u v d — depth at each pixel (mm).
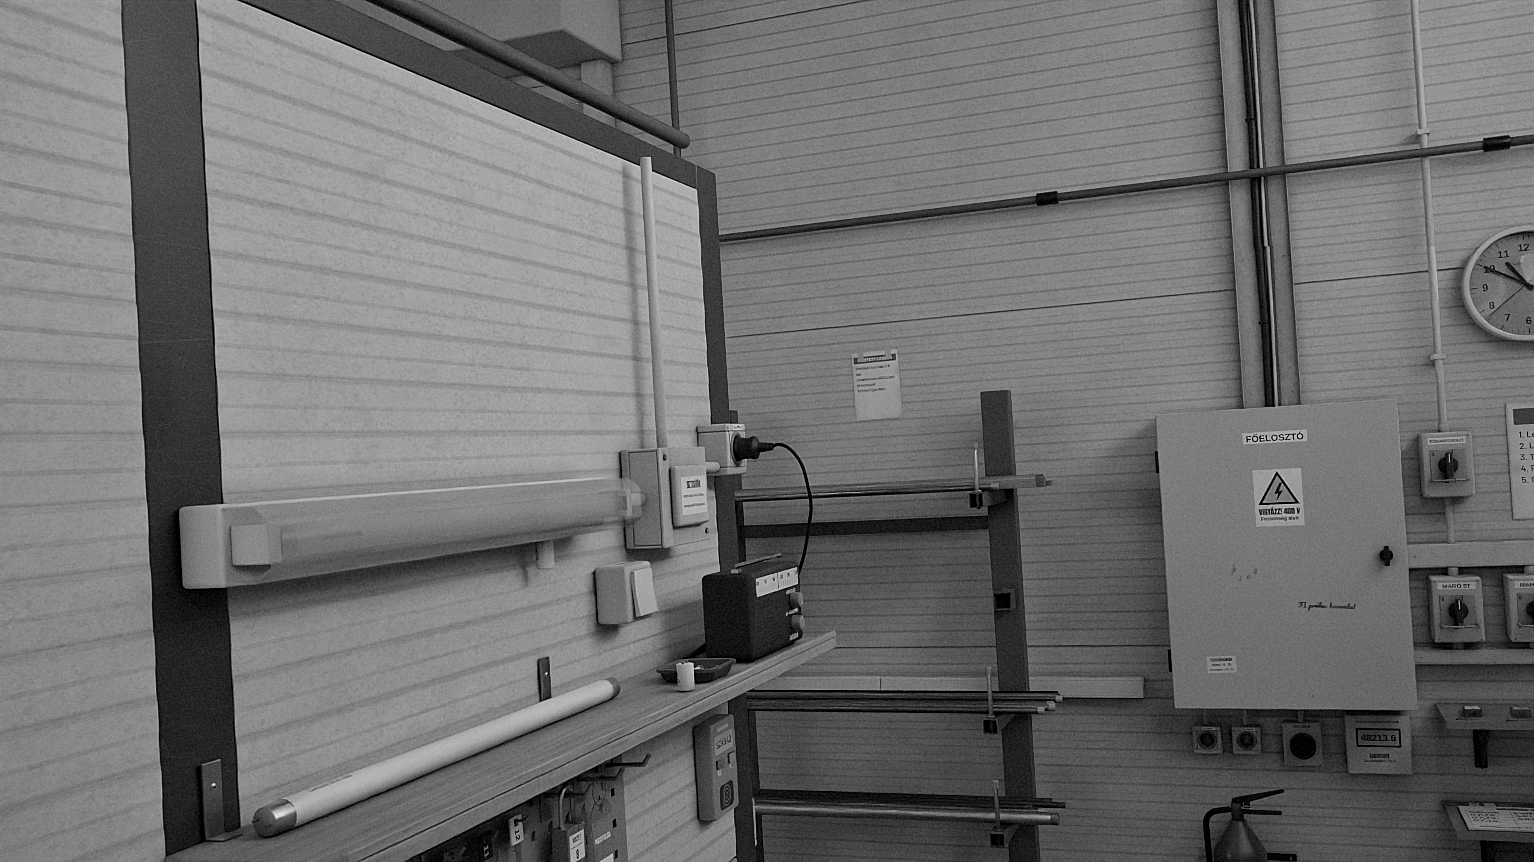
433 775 1245
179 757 1044
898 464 4162
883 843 4184
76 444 973
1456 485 3535
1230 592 3618
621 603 1670
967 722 4091
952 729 4107
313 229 1230
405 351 1349
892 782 4173
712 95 4371
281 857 999
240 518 1060
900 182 4154
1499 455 3586
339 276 1260
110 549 996
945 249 4107
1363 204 3699
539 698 1547
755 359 4325
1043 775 4012
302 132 1225
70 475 967
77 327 980
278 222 1187
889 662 4175
